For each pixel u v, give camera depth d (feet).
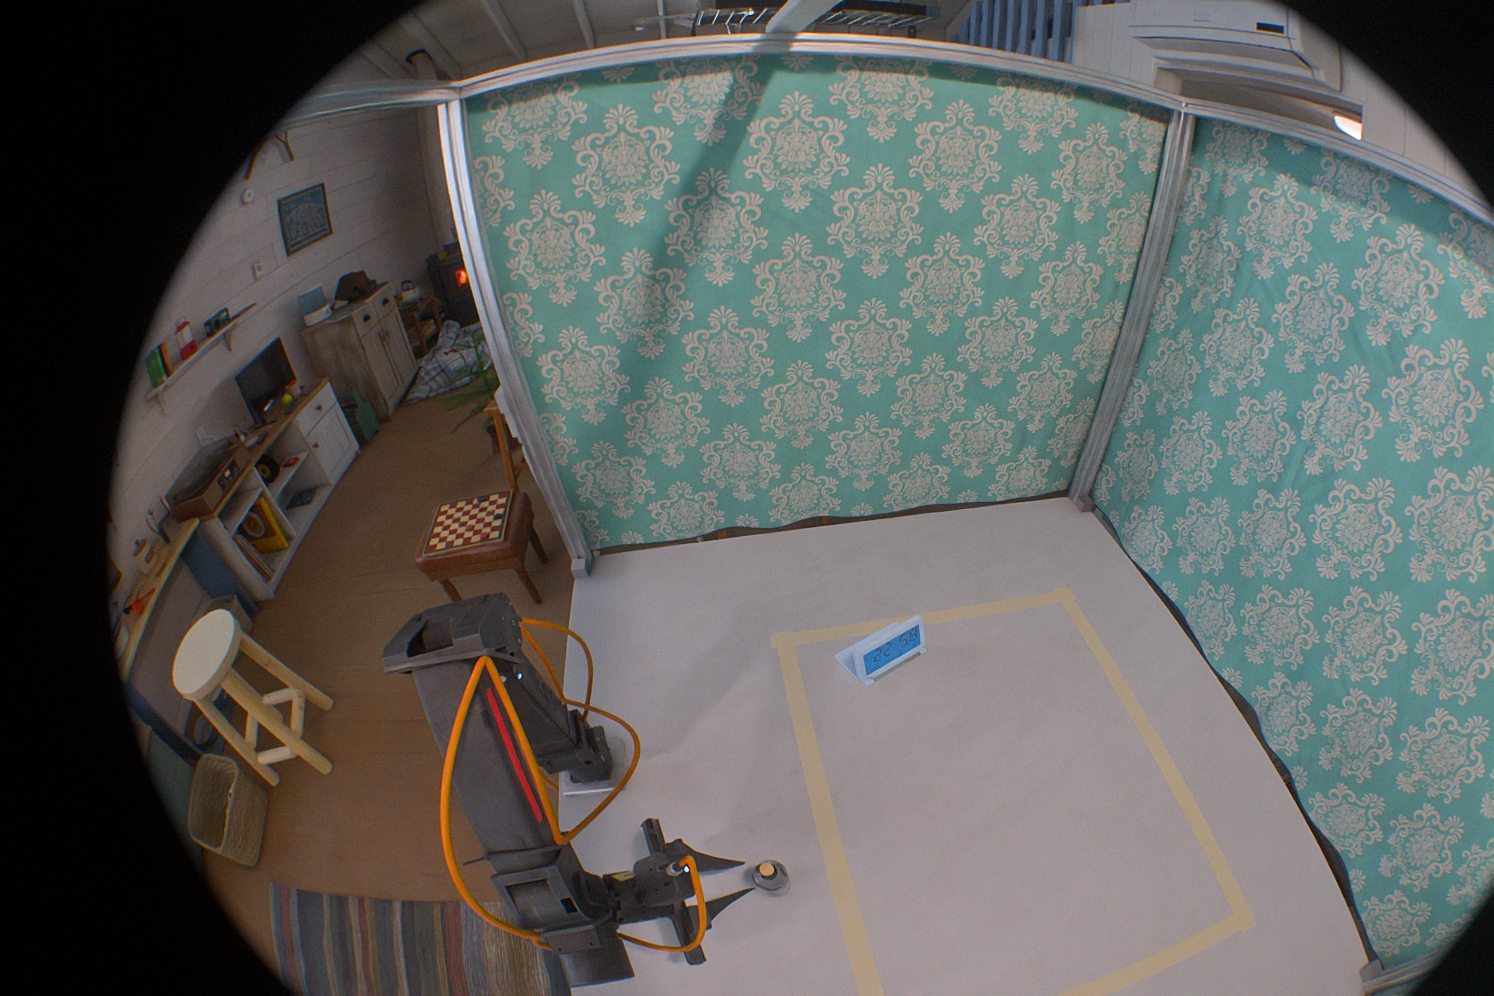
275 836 3.817
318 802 4.315
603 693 2.710
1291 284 1.967
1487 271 0.957
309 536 7.493
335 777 4.597
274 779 4.272
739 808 2.313
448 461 9.064
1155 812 2.284
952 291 2.752
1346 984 1.412
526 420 2.565
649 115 1.811
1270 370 2.242
